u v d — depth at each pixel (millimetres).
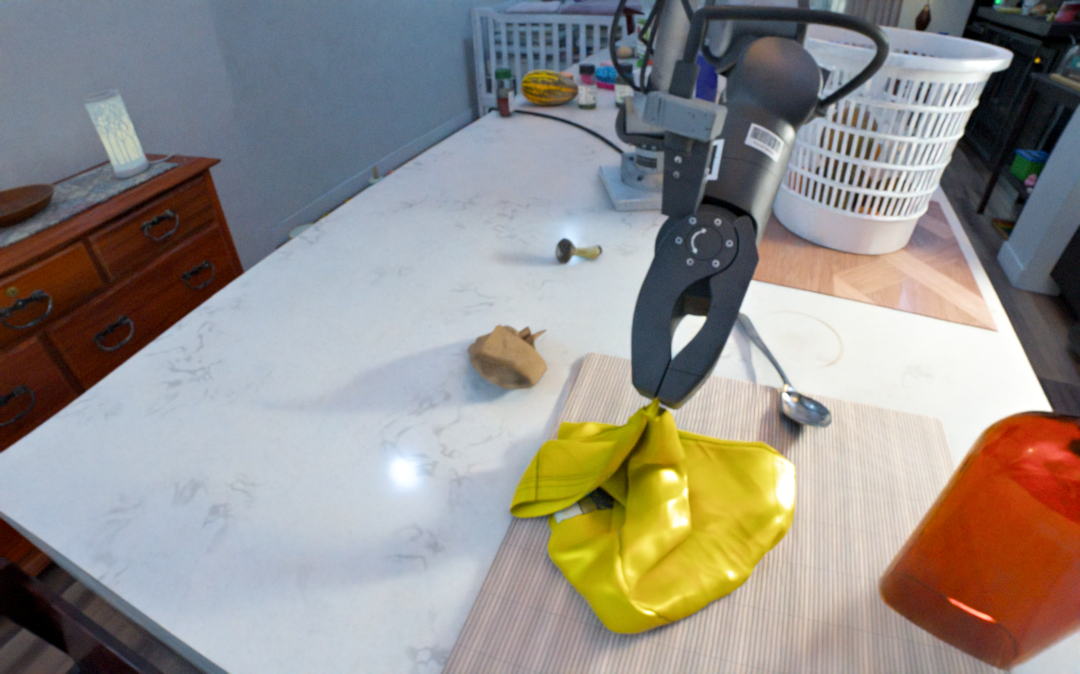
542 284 679
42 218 1202
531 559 386
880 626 325
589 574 350
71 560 383
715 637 332
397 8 3206
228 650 332
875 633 322
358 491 442
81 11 1421
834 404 492
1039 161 2464
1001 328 578
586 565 359
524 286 677
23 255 1075
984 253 2527
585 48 3680
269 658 329
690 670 316
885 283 656
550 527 405
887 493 409
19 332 1103
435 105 3867
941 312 603
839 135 639
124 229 1294
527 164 1003
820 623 332
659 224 796
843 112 641
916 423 466
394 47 3286
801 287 653
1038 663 302
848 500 408
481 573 383
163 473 455
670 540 361
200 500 433
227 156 2043
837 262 699
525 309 638
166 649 569
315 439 489
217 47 1864
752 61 363
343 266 735
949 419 472
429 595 369
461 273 706
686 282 344
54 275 1151
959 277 664
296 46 2576
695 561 360
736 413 491
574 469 421
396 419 507
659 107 263
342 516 423
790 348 566
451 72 3948
